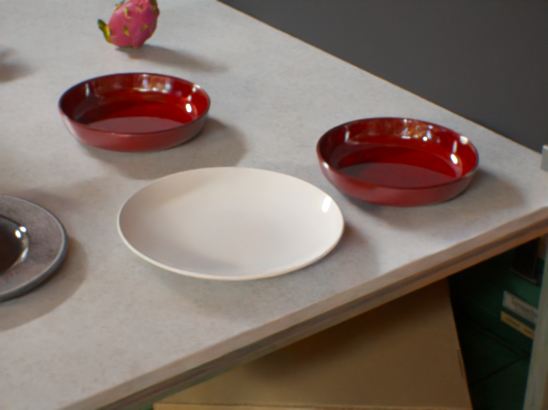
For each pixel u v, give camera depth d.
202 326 1.449
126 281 1.529
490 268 2.659
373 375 2.139
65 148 1.836
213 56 2.153
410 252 1.604
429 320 2.288
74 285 1.518
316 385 2.111
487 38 1.876
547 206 1.721
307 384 2.113
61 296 1.497
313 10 2.177
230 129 1.905
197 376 1.438
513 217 1.689
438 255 1.612
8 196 1.660
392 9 2.020
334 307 1.524
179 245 1.589
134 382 1.365
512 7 1.821
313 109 1.975
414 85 2.030
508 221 1.680
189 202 1.679
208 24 2.284
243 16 2.323
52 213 1.625
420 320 2.287
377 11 2.049
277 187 1.700
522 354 2.655
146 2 2.110
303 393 2.091
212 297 1.502
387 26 2.041
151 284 1.524
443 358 2.186
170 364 1.388
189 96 1.938
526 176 1.794
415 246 1.617
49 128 1.893
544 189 1.761
